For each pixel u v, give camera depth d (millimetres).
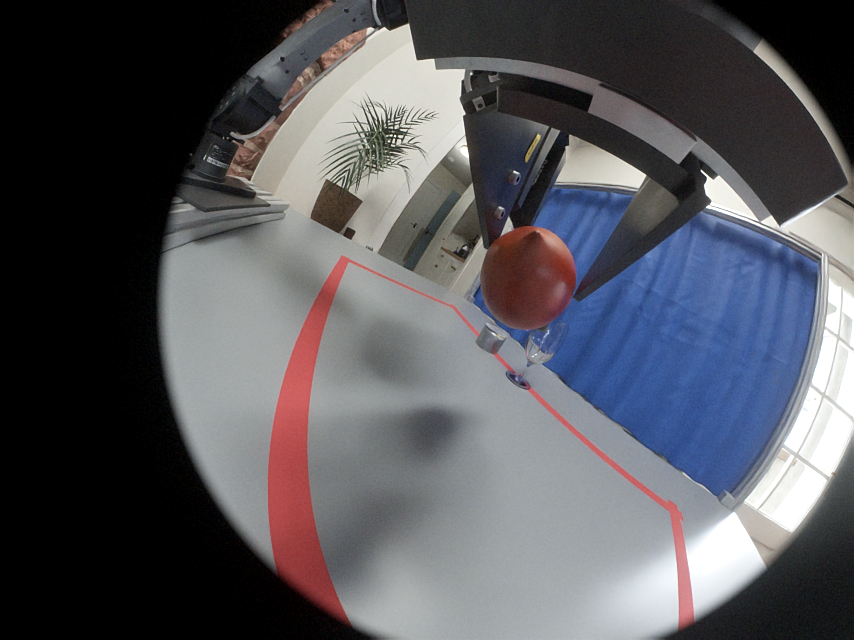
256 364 53
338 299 197
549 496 122
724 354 314
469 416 183
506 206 88
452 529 63
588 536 85
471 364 307
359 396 113
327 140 520
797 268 189
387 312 273
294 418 57
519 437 193
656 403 381
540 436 215
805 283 169
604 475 182
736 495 134
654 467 249
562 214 782
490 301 94
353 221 865
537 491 124
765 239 273
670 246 470
